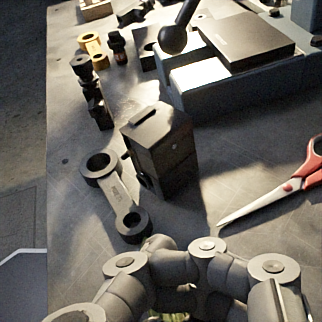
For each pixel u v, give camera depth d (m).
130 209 0.339
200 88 0.402
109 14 0.785
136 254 0.119
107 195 0.362
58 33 0.766
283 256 0.101
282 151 0.386
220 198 0.355
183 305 0.122
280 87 0.439
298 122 0.415
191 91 0.402
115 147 0.444
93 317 0.082
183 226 0.339
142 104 0.502
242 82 0.413
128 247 0.333
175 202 0.362
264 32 0.439
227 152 0.401
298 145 0.388
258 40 0.427
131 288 0.101
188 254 0.113
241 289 0.098
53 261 0.337
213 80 0.405
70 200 0.392
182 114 0.317
